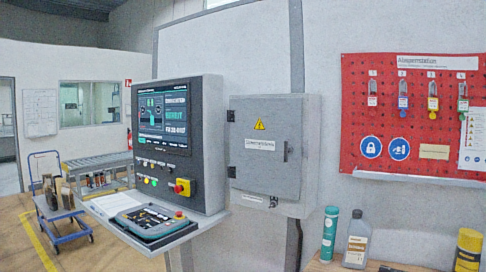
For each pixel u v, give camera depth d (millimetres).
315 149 947
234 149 1036
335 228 896
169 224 909
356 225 838
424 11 712
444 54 684
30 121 3642
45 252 2011
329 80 958
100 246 2322
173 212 1031
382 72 840
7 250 1992
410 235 807
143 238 834
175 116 1153
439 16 685
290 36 1029
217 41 1244
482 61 618
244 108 993
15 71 3357
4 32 5556
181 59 1395
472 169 658
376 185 885
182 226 940
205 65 1299
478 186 592
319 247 1031
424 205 776
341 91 921
